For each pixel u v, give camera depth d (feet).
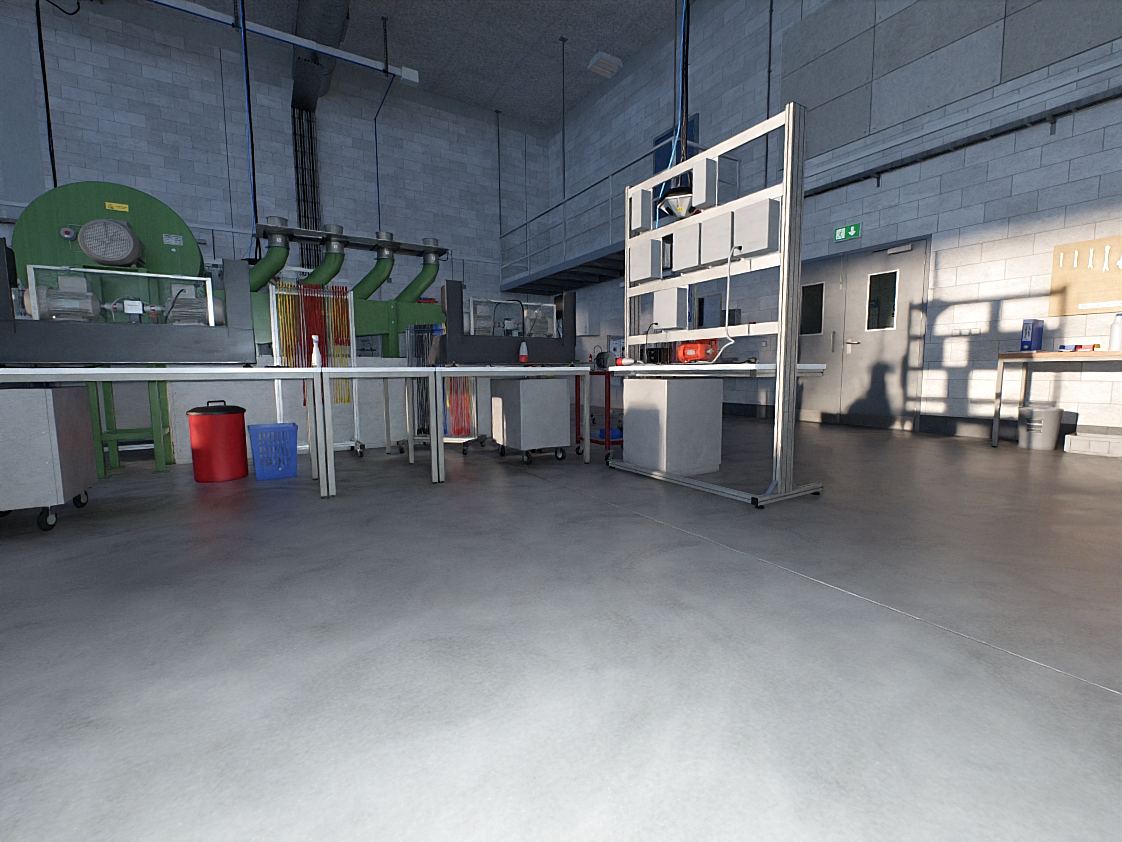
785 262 8.058
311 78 26.609
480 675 3.751
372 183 32.316
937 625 4.430
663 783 2.755
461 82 32.680
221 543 6.708
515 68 31.213
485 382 16.918
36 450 7.066
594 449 14.553
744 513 7.944
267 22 26.899
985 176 15.940
